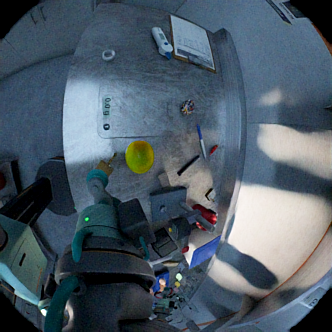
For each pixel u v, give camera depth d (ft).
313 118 0.459
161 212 1.277
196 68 1.153
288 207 0.849
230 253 1.689
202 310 2.109
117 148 1.015
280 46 0.412
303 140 0.650
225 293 1.501
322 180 0.423
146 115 1.003
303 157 0.675
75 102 0.751
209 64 1.203
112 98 0.843
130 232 0.250
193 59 1.057
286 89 0.678
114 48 0.732
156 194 1.215
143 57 0.884
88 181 0.402
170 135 1.144
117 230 0.250
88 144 0.893
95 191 0.406
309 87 0.363
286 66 0.521
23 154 2.115
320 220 0.358
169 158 1.258
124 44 0.755
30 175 2.384
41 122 2.317
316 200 0.477
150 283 0.183
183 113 1.156
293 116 0.713
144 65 0.916
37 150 2.431
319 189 0.455
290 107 0.716
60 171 2.379
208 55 1.164
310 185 0.582
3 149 1.445
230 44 1.000
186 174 1.398
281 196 0.965
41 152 2.529
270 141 1.091
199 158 1.434
